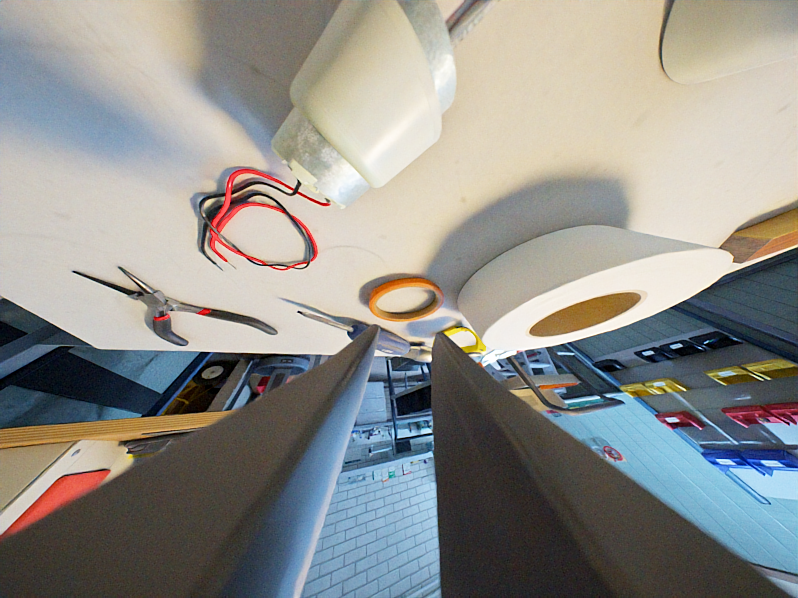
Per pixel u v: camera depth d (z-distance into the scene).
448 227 0.108
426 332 0.231
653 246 0.085
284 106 0.061
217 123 0.063
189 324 0.155
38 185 0.070
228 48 0.051
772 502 1.007
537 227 0.116
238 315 0.149
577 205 0.107
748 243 0.142
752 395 1.089
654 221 0.125
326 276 0.129
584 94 0.068
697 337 1.209
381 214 0.096
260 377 1.779
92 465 0.200
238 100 0.059
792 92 0.075
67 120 0.058
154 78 0.054
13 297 0.110
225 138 0.066
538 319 0.125
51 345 0.222
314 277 0.128
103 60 0.050
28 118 0.057
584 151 0.084
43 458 0.165
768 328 0.933
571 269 0.093
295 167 0.051
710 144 0.088
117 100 0.056
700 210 0.122
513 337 0.148
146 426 0.195
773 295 1.158
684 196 0.111
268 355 1.521
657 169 0.095
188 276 0.114
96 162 0.067
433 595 1.594
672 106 0.074
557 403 0.776
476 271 0.145
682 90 0.071
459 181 0.088
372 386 2.469
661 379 1.288
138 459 0.267
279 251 0.107
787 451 0.971
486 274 0.134
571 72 0.063
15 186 0.069
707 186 0.107
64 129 0.059
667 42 0.059
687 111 0.076
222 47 0.051
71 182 0.070
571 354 1.872
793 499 0.969
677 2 0.053
